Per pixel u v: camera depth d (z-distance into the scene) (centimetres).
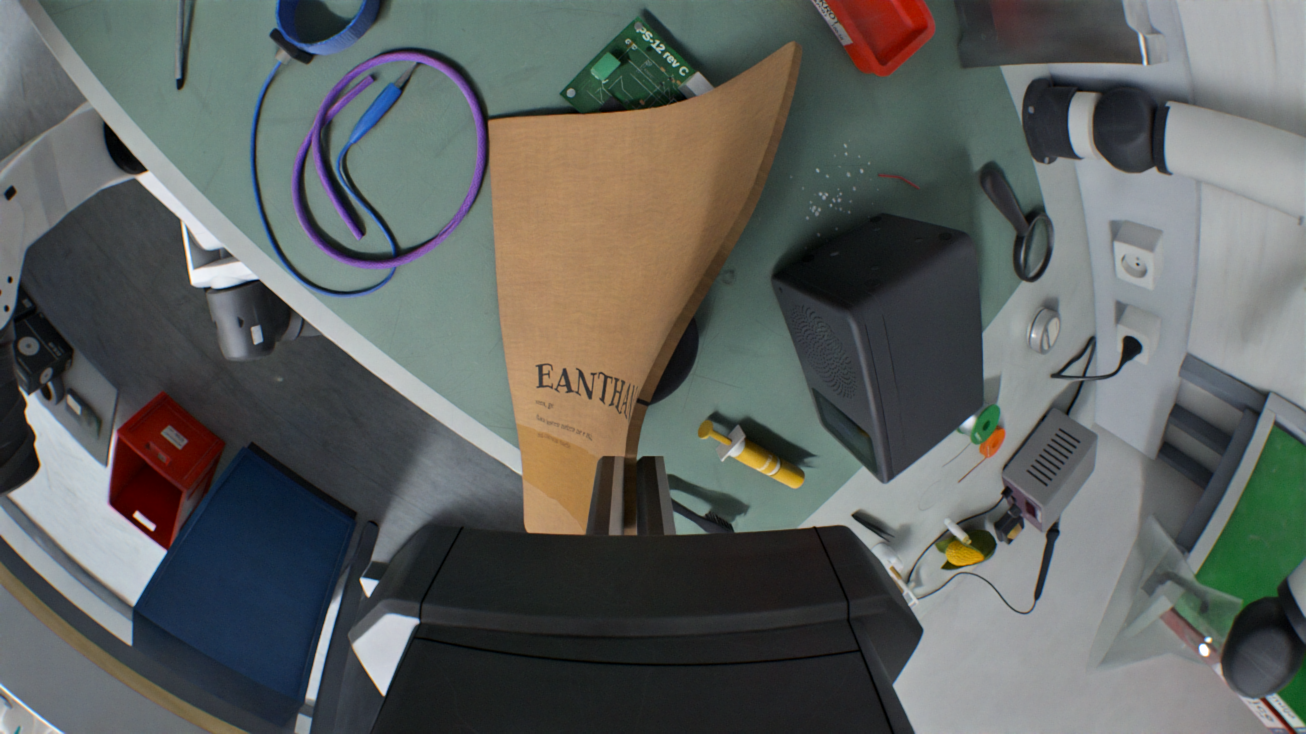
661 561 7.9
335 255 23.4
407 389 28.9
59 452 76.9
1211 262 26.9
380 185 23.1
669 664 5.9
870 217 33.0
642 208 24.4
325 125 20.5
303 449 114.6
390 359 27.8
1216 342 31.0
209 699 47.0
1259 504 20.4
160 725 32.0
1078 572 56.5
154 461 75.7
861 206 32.4
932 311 25.3
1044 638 54.4
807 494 44.1
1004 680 55.0
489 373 30.0
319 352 105.8
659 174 23.5
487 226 26.1
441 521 138.4
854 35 24.1
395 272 25.5
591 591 7.1
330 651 82.5
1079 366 55.3
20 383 40.8
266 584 81.5
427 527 8.3
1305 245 12.3
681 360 31.1
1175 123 18.0
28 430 16.9
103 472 88.7
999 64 25.1
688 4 23.2
